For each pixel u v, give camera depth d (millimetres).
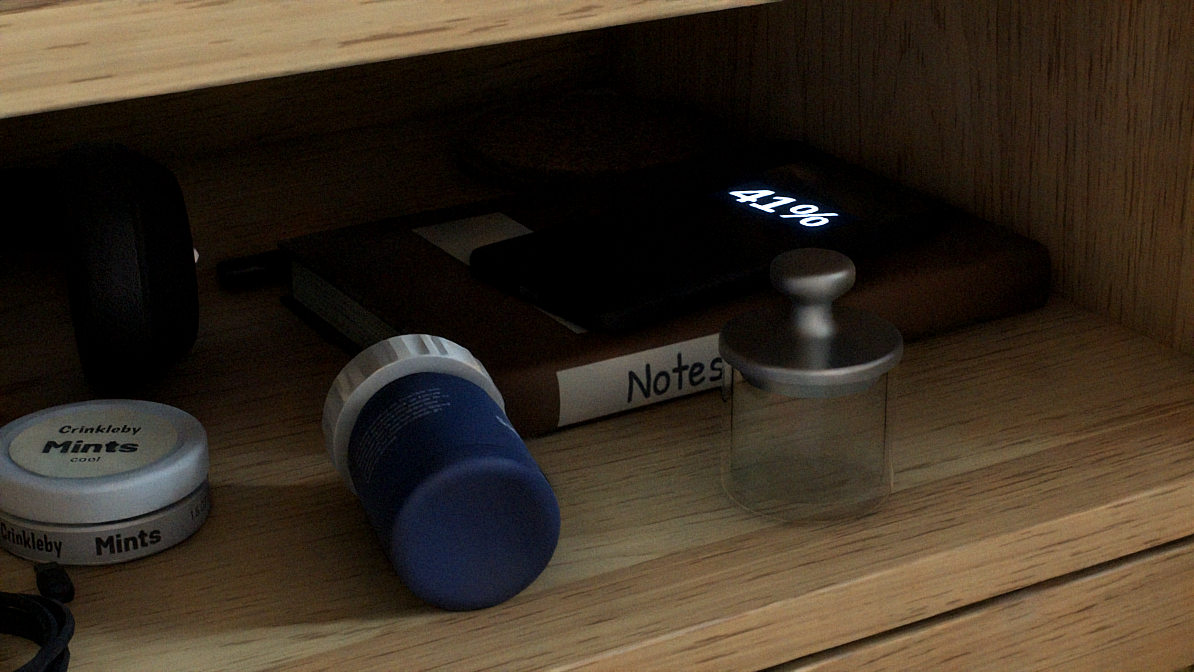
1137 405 654
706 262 681
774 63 857
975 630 585
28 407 659
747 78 875
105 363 639
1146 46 679
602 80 974
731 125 892
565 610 544
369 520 589
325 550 574
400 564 532
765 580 557
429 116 934
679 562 566
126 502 560
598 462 621
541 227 737
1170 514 609
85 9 409
